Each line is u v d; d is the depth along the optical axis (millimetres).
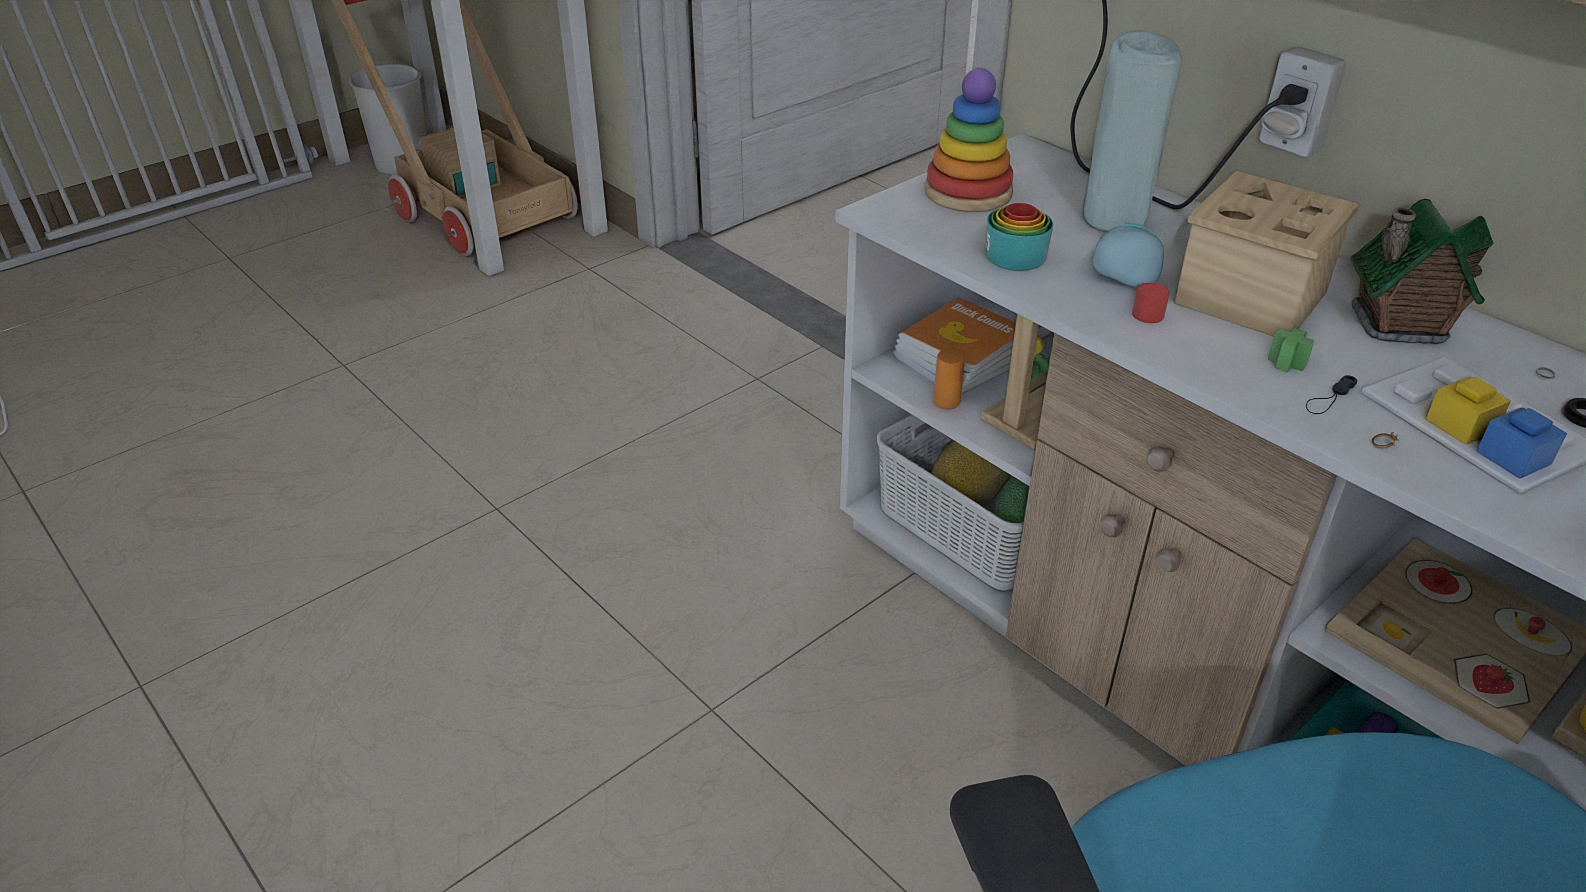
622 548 2001
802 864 1531
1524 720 1267
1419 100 1399
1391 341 1383
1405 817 985
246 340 2500
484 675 1778
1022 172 1739
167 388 2360
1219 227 1358
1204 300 1419
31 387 2359
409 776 1634
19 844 1546
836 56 2882
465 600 1902
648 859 1535
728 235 2886
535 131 3052
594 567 1964
